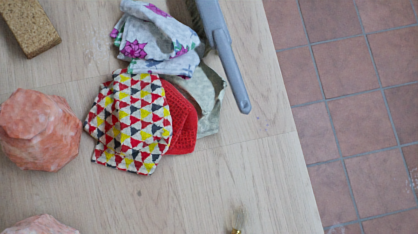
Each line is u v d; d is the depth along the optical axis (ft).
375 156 6.070
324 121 6.136
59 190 2.852
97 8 3.128
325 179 5.968
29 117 2.442
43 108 2.457
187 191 2.893
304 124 6.113
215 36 2.895
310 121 6.126
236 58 3.104
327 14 6.481
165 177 2.905
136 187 2.881
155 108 2.799
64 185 2.860
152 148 2.840
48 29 2.976
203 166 2.933
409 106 6.250
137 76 2.909
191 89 2.890
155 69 2.887
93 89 3.004
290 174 2.952
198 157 2.944
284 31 6.388
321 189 5.937
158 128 2.763
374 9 6.538
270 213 2.891
